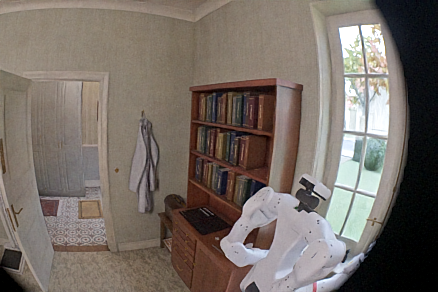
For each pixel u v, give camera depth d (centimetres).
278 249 63.8
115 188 226.1
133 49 221.9
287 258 59.3
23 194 143.8
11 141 129.2
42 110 334.0
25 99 163.2
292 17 119.3
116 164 225.0
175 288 169.2
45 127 339.2
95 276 170.1
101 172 218.4
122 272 187.5
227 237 87.1
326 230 46.7
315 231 48.8
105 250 225.4
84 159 433.7
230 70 190.0
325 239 42.5
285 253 59.0
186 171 262.2
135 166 224.2
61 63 190.0
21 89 148.3
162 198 251.6
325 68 108.8
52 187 349.7
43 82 329.8
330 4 91.6
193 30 250.0
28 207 147.8
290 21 121.7
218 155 165.9
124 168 229.2
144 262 212.8
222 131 167.9
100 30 203.7
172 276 190.0
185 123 256.0
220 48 203.1
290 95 112.2
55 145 350.1
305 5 106.4
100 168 220.1
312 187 59.1
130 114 227.5
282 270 59.8
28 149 170.3
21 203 133.7
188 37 248.0
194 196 205.7
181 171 259.3
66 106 354.8
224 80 198.9
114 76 216.3
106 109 213.8
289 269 60.1
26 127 167.5
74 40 192.9
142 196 225.2
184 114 254.5
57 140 351.3
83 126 428.3
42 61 180.0
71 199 358.8
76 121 366.1
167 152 249.4
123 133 225.9
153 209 247.7
